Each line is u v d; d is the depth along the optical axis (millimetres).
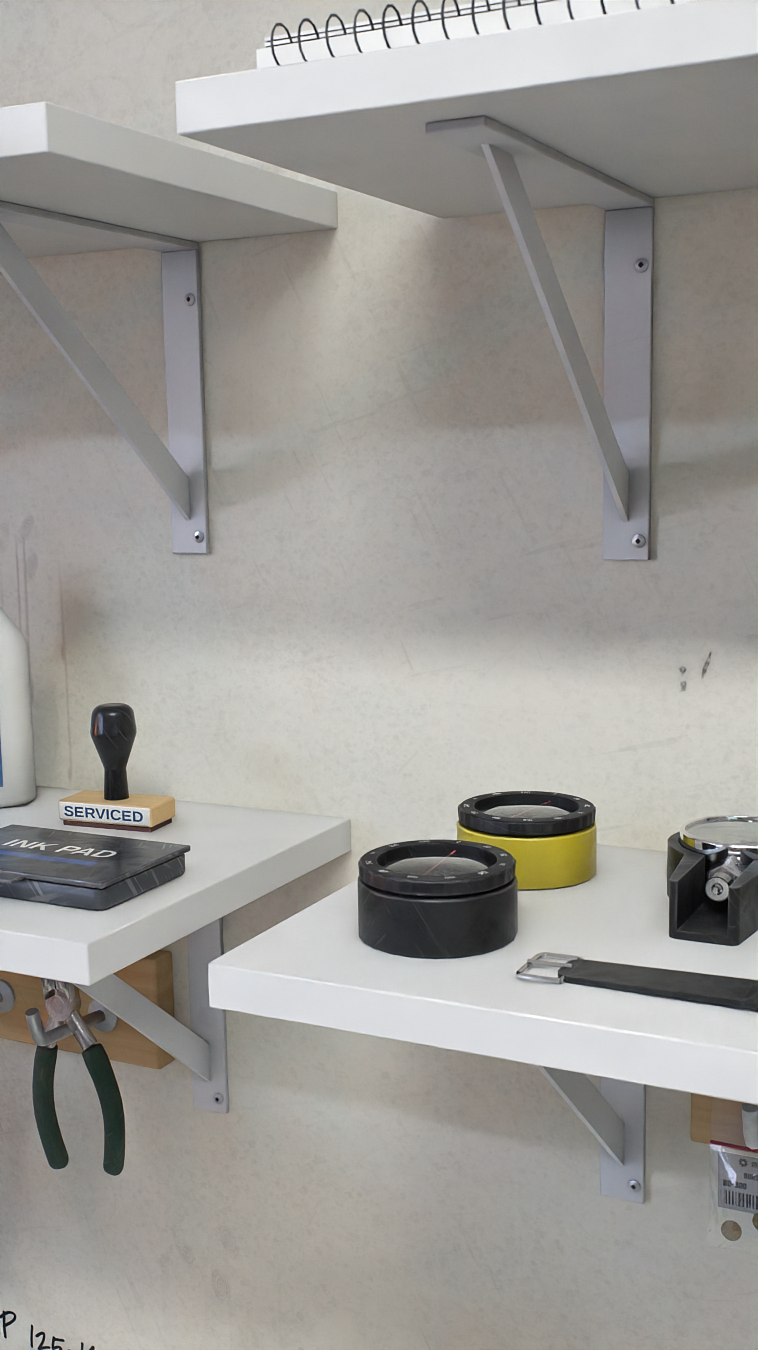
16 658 877
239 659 865
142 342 864
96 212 732
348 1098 874
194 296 839
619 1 488
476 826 708
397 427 799
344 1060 872
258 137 566
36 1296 1010
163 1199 948
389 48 521
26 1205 1003
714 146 601
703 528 733
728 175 665
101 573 901
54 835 760
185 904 700
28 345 901
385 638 820
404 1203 867
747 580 726
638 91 506
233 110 547
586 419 687
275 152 595
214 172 690
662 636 750
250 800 875
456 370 779
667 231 720
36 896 693
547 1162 821
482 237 762
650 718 758
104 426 884
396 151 597
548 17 500
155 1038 858
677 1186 788
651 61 478
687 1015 542
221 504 856
